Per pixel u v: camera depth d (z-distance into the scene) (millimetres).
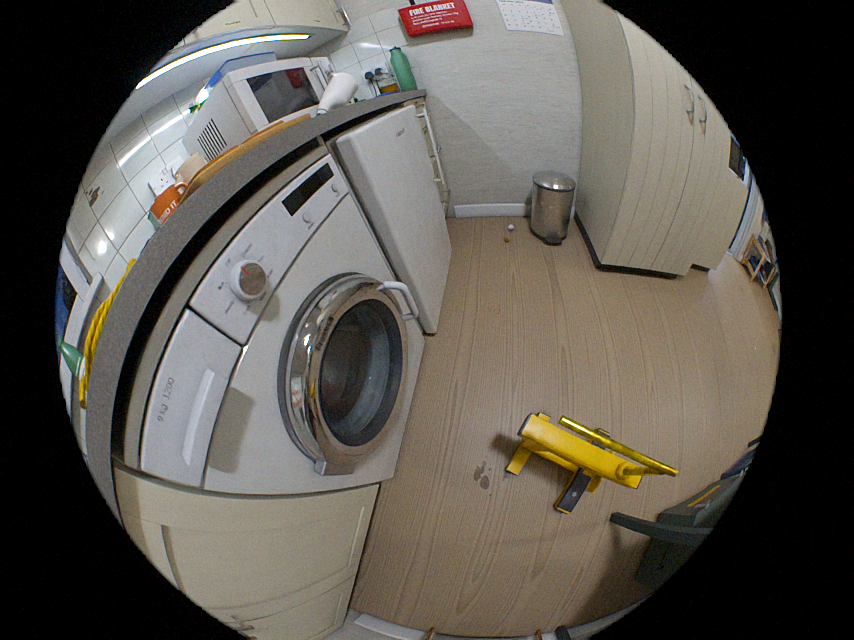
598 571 212
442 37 474
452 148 1070
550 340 843
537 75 542
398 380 639
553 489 529
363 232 497
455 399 829
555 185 856
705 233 376
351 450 397
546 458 590
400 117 509
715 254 456
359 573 463
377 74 684
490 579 373
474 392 824
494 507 559
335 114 302
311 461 340
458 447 723
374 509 644
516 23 288
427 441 764
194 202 132
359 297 424
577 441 354
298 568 215
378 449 594
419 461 726
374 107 416
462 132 968
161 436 100
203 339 177
